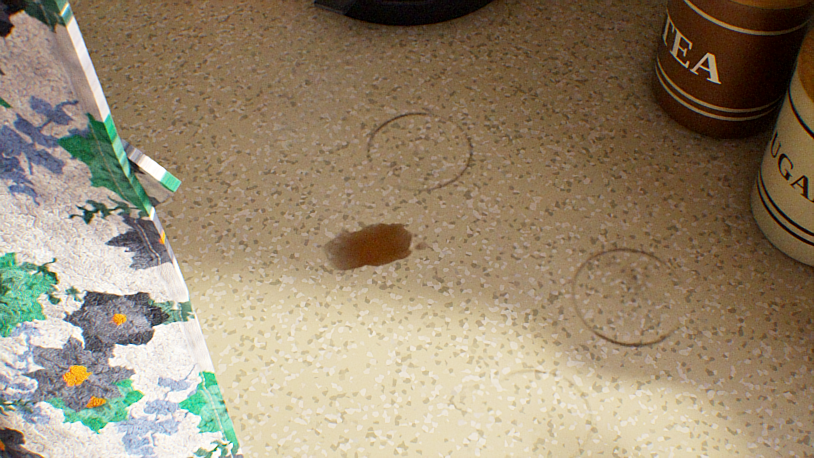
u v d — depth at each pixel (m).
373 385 0.521
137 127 0.646
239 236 0.586
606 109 0.648
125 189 0.300
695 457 0.489
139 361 0.390
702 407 0.507
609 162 0.618
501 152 0.624
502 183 0.608
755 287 0.555
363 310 0.551
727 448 0.492
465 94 0.658
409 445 0.499
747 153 0.621
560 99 0.654
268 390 0.520
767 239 0.577
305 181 0.612
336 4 0.659
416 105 0.652
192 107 0.657
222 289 0.562
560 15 0.710
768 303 0.548
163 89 0.669
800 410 0.504
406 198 0.602
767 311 0.544
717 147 0.625
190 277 0.568
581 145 0.627
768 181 0.555
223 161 0.625
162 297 0.364
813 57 0.490
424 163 0.620
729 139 0.629
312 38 0.698
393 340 0.539
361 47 0.690
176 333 0.385
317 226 0.590
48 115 0.273
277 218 0.594
